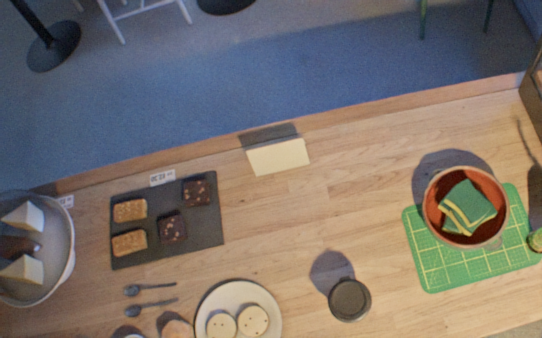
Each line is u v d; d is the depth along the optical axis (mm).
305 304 990
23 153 2101
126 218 1021
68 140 2140
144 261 1000
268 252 1033
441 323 985
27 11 2078
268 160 1081
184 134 2173
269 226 1057
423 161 1139
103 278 986
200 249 1019
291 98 2273
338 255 1037
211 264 1015
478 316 994
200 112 2226
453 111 1201
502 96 1226
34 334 917
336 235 1055
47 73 2316
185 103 2245
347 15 2508
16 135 2144
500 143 1168
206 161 1118
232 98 2264
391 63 2380
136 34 2431
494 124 1190
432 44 2442
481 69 2387
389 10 2533
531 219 1088
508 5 2588
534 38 2487
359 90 2304
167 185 1079
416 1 2569
